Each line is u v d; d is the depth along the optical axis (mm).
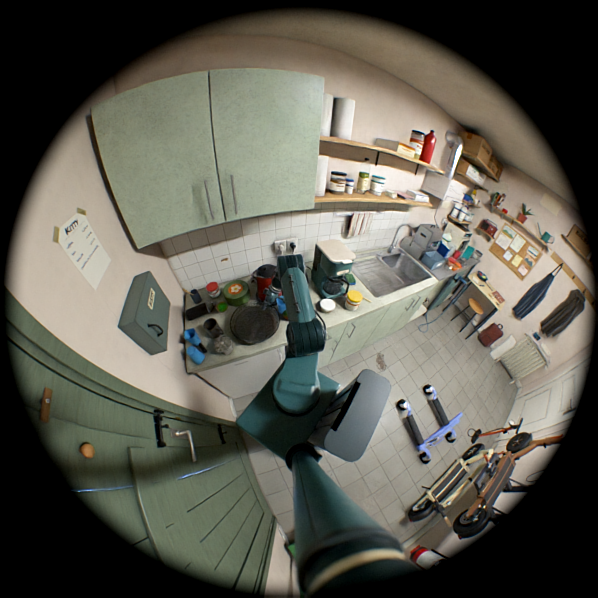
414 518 593
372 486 964
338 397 431
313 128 477
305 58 360
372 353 1857
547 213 667
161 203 468
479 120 485
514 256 1285
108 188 340
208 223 613
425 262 1500
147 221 483
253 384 1312
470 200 1356
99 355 270
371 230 1422
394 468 1053
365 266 1418
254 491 831
